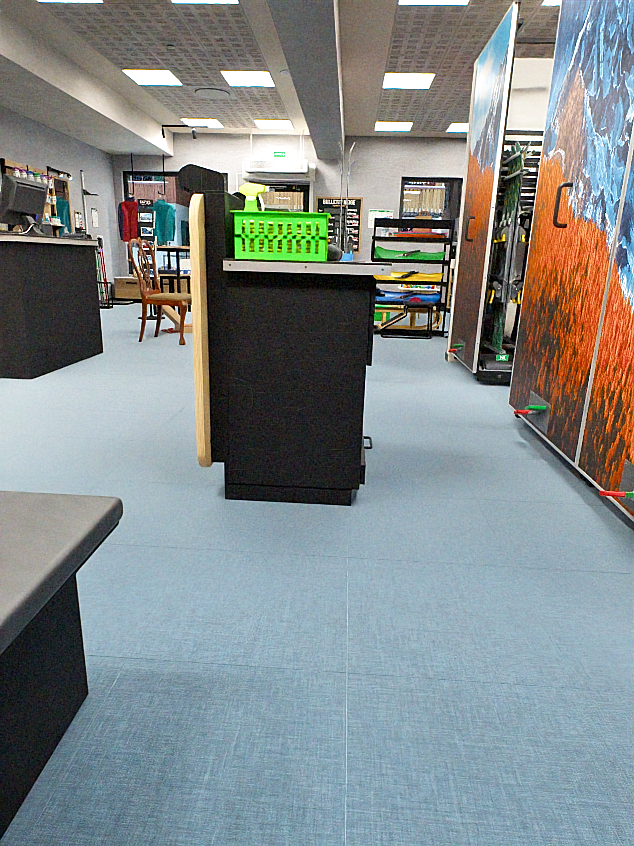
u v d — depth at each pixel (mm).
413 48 5692
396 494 2189
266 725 1091
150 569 1618
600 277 2102
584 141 2305
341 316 1873
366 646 1323
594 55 2245
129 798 937
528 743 1068
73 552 855
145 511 1981
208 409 1990
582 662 1291
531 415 2799
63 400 3421
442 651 1314
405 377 4399
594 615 1466
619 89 2018
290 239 1805
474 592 1553
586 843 886
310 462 2029
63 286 4311
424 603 1496
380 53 5857
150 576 1583
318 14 4058
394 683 1210
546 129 2772
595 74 2228
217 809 923
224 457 2045
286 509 2030
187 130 9755
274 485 2069
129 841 869
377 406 3500
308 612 1443
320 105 6466
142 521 1907
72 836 873
